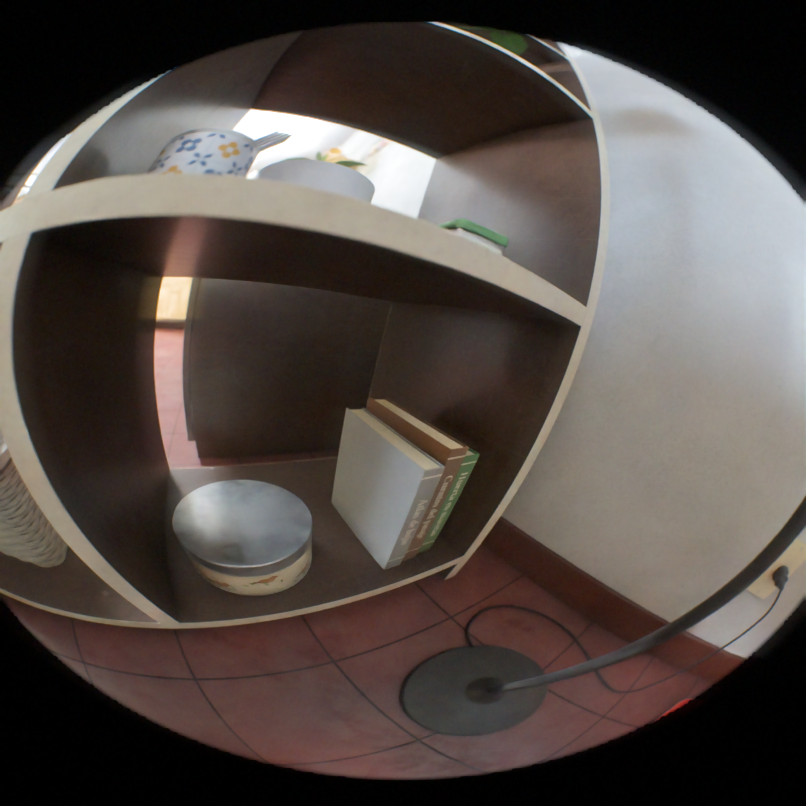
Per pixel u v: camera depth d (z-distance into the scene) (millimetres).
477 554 490
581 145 166
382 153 870
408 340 490
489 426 355
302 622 271
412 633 283
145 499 239
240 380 608
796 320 87
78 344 108
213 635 191
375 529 343
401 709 125
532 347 302
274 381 657
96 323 130
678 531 234
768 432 146
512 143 247
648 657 135
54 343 76
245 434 671
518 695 132
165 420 754
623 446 331
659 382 288
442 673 193
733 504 173
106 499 135
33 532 86
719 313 198
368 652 235
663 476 275
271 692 120
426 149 354
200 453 619
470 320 375
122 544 132
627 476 321
